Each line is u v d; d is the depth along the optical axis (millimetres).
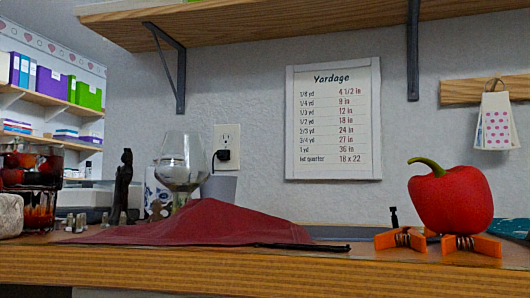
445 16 942
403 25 980
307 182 1002
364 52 998
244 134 1062
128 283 405
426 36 963
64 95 3691
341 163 971
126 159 866
